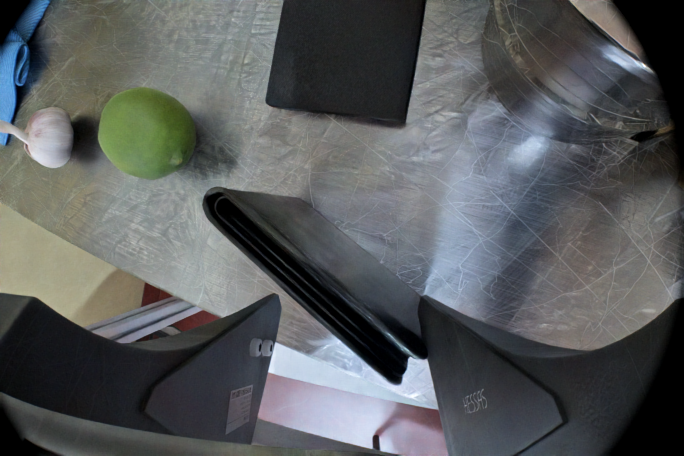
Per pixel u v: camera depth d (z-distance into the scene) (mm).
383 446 1113
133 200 266
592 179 169
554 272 177
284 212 160
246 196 145
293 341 228
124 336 512
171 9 246
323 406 1173
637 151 159
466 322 92
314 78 202
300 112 218
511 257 184
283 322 230
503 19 131
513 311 185
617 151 163
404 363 131
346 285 129
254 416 109
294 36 204
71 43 285
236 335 91
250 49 226
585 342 173
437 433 1054
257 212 135
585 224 171
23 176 316
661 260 157
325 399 1169
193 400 67
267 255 138
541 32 106
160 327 593
